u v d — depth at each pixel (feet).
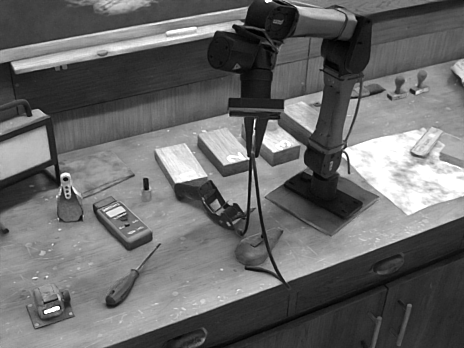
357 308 5.153
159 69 5.628
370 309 5.256
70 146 5.630
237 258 4.544
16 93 5.131
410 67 7.083
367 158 5.646
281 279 4.128
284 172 5.450
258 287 4.360
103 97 5.520
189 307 4.199
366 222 4.941
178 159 5.397
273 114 3.910
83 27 5.034
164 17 5.313
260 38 3.739
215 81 5.974
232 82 6.070
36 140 4.784
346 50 4.321
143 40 5.239
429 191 5.277
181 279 4.404
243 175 5.401
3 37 4.780
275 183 5.321
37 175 5.333
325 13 4.039
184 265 4.516
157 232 4.792
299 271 4.493
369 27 4.244
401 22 6.656
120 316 4.121
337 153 4.818
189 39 5.336
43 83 5.194
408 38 6.828
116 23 5.145
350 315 5.161
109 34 5.136
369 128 6.061
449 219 4.992
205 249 4.654
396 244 4.792
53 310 4.028
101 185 5.178
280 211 5.026
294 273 4.476
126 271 4.453
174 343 4.374
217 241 4.727
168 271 4.464
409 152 5.741
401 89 6.596
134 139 5.810
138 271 4.456
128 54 5.410
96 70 5.352
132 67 5.494
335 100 4.535
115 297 4.148
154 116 5.870
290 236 4.791
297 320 4.921
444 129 6.083
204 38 5.669
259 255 4.490
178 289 4.327
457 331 6.272
